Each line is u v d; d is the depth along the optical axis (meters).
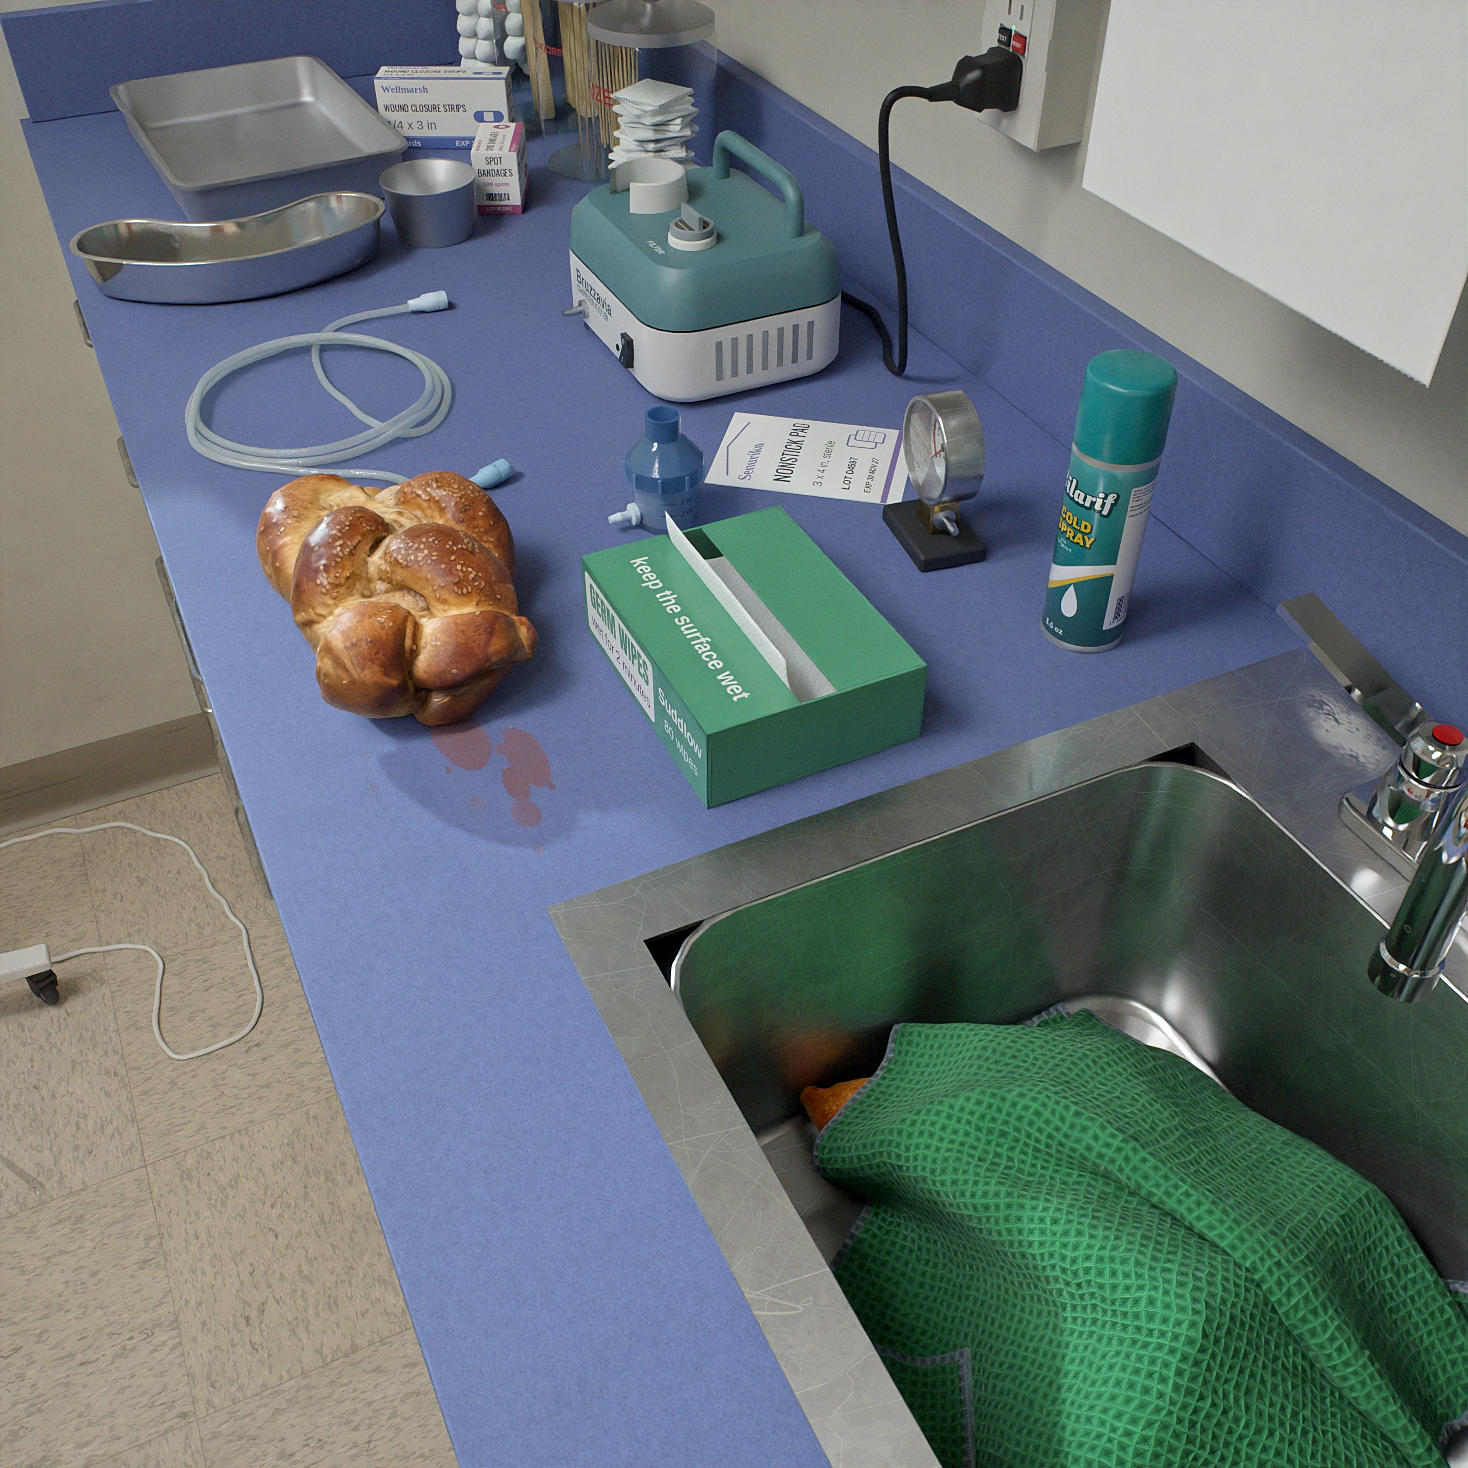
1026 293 0.985
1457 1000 0.644
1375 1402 0.598
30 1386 1.415
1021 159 0.982
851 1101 0.755
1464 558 0.722
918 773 0.751
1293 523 0.819
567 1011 0.637
